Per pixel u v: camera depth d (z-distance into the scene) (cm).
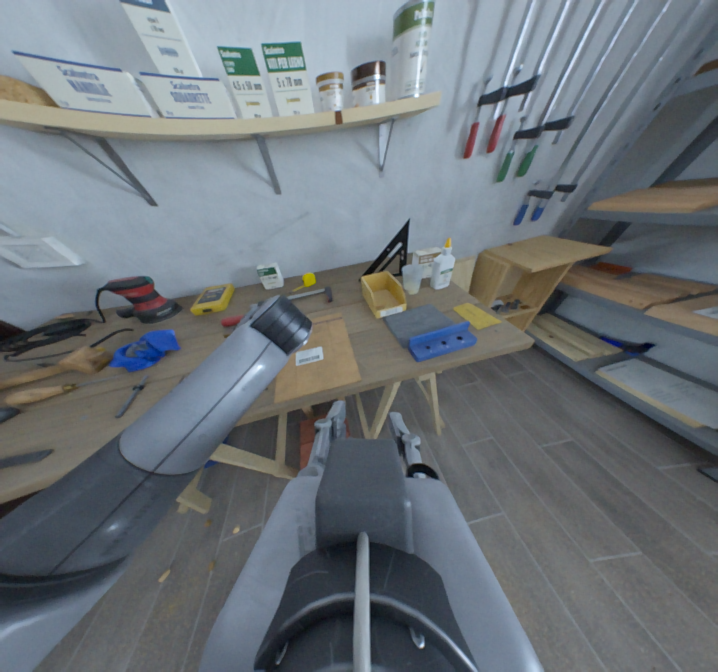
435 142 78.4
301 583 5.8
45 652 13.8
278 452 93.6
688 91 81.2
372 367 49.3
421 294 71.3
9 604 12.9
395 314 63.4
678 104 94.6
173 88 51.8
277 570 6.5
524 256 100.7
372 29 61.1
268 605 5.9
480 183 91.5
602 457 99.0
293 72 54.2
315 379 47.9
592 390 121.6
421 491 9.1
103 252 78.3
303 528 7.6
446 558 6.7
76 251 77.2
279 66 53.4
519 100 78.1
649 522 85.7
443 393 127.7
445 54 66.9
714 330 83.1
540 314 153.8
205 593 82.0
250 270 91.9
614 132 93.7
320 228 86.8
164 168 67.6
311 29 59.1
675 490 91.9
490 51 69.7
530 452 101.2
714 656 70.8
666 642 71.2
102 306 89.7
